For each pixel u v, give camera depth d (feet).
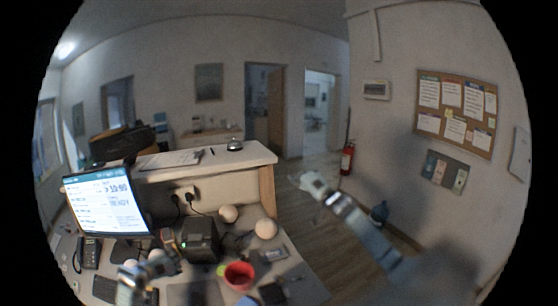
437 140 2.951
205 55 7.003
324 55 10.093
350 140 6.024
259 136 14.468
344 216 1.276
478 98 1.372
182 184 2.340
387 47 3.756
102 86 4.322
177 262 1.247
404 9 2.392
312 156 12.664
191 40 6.276
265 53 8.417
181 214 2.469
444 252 0.223
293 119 10.739
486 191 1.302
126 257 1.157
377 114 4.965
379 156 5.159
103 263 0.766
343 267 3.613
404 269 0.592
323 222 5.633
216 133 7.331
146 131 3.860
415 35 2.597
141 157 2.151
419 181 3.668
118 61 4.330
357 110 5.812
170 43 5.755
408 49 3.069
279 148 12.491
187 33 5.981
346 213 1.283
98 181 0.948
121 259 1.066
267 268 1.685
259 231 2.085
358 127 5.926
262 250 1.920
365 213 5.906
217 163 2.024
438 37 1.885
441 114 2.699
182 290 1.120
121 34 3.599
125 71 4.891
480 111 1.406
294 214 6.148
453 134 2.420
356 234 1.221
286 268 1.691
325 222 5.626
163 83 6.455
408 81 3.502
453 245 0.219
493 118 0.988
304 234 5.082
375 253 1.043
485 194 1.324
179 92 7.084
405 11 2.409
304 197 7.306
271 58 8.685
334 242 4.626
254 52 8.126
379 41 3.907
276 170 10.141
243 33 7.392
